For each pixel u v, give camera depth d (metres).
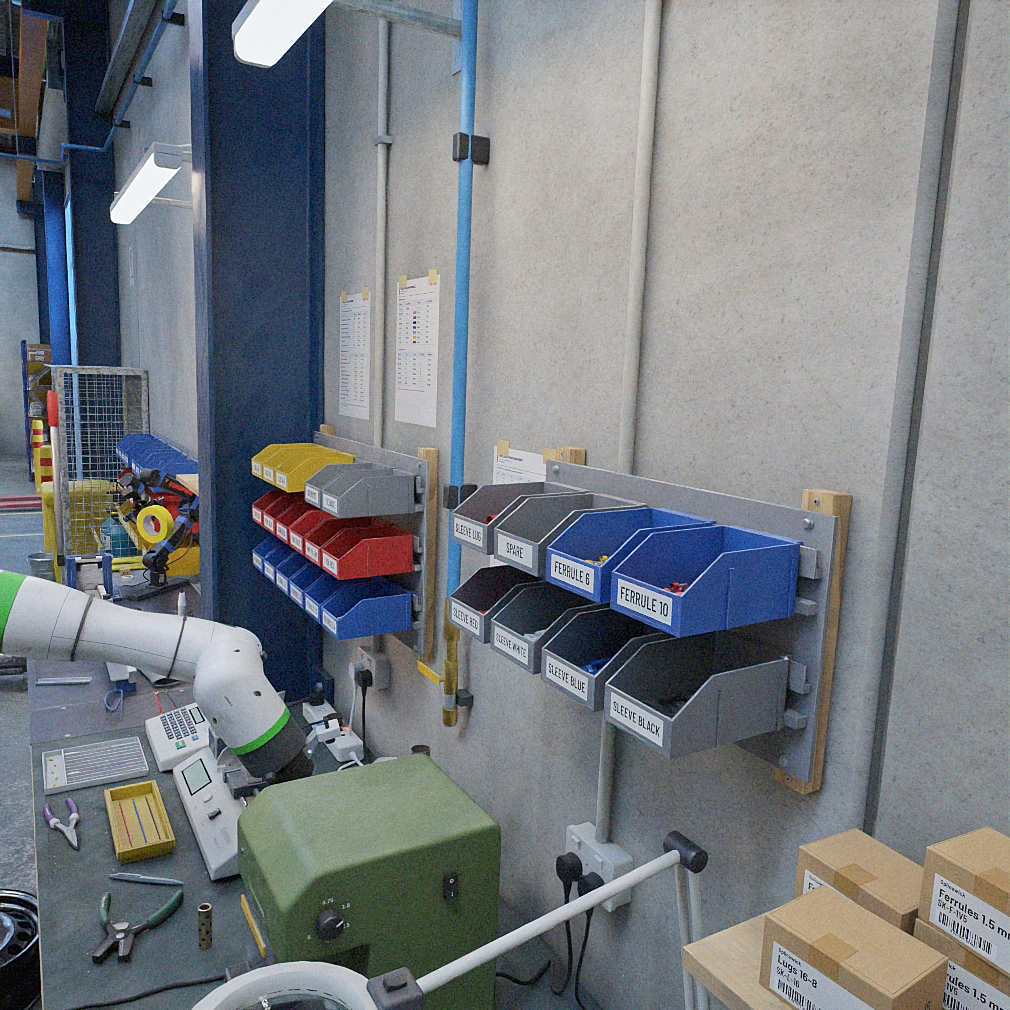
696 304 1.020
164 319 4.558
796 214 0.884
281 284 2.238
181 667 1.339
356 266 2.008
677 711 0.856
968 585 0.742
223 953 1.323
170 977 1.268
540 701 1.377
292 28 1.339
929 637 0.777
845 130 0.828
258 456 2.151
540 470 1.341
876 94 0.797
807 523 0.838
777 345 0.915
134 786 1.772
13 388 14.812
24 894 2.569
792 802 0.927
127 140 5.534
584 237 1.211
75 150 6.171
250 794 1.663
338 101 2.061
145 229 5.016
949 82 0.748
